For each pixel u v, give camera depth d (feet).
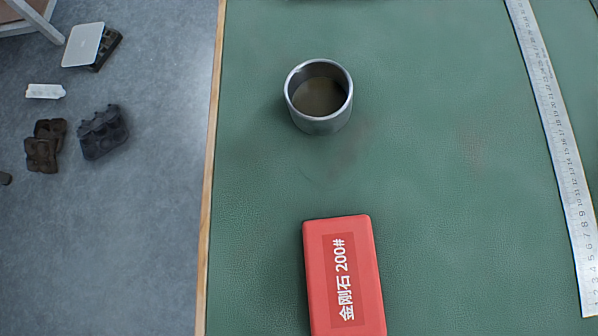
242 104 1.189
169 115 4.210
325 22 1.307
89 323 3.265
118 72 4.541
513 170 1.024
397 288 0.919
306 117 0.988
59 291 3.413
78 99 4.417
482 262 0.926
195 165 3.918
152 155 4.008
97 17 4.999
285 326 0.899
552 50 1.185
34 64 4.742
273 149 1.112
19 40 4.978
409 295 0.908
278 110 1.169
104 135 4.141
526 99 1.116
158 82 4.422
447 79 1.169
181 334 3.193
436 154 1.065
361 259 0.878
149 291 3.381
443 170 1.043
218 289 0.950
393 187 1.034
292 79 1.071
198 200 3.748
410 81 1.176
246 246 0.995
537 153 1.039
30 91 4.449
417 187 1.028
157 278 3.432
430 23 1.269
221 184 1.077
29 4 4.509
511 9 1.265
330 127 1.053
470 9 1.283
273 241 0.996
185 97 4.298
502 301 0.878
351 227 0.913
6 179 3.928
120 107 4.313
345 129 1.122
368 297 0.839
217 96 1.213
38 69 4.695
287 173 1.076
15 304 3.355
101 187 3.886
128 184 3.880
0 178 3.835
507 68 1.169
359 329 0.809
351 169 1.066
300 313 0.911
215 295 0.944
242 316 0.917
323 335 0.810
